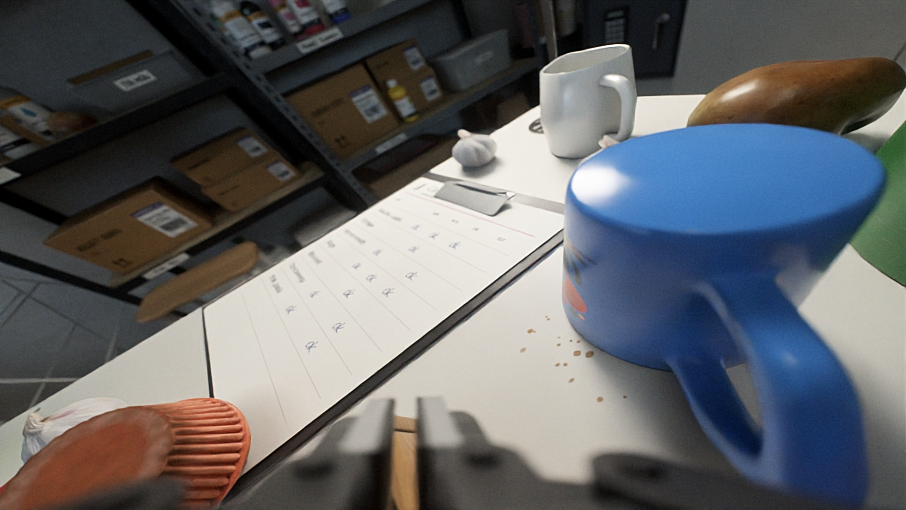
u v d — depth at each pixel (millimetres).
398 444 110
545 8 276
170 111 816
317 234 1335
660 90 1345
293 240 1654
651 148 99
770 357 61
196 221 1046
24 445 187
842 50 851
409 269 244
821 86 160
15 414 1360
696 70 1110
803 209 65
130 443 122
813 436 57
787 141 81
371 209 349
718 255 71
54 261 1162
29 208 1050
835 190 66
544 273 201
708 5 954
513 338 173
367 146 1218
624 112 218
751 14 910
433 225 281
